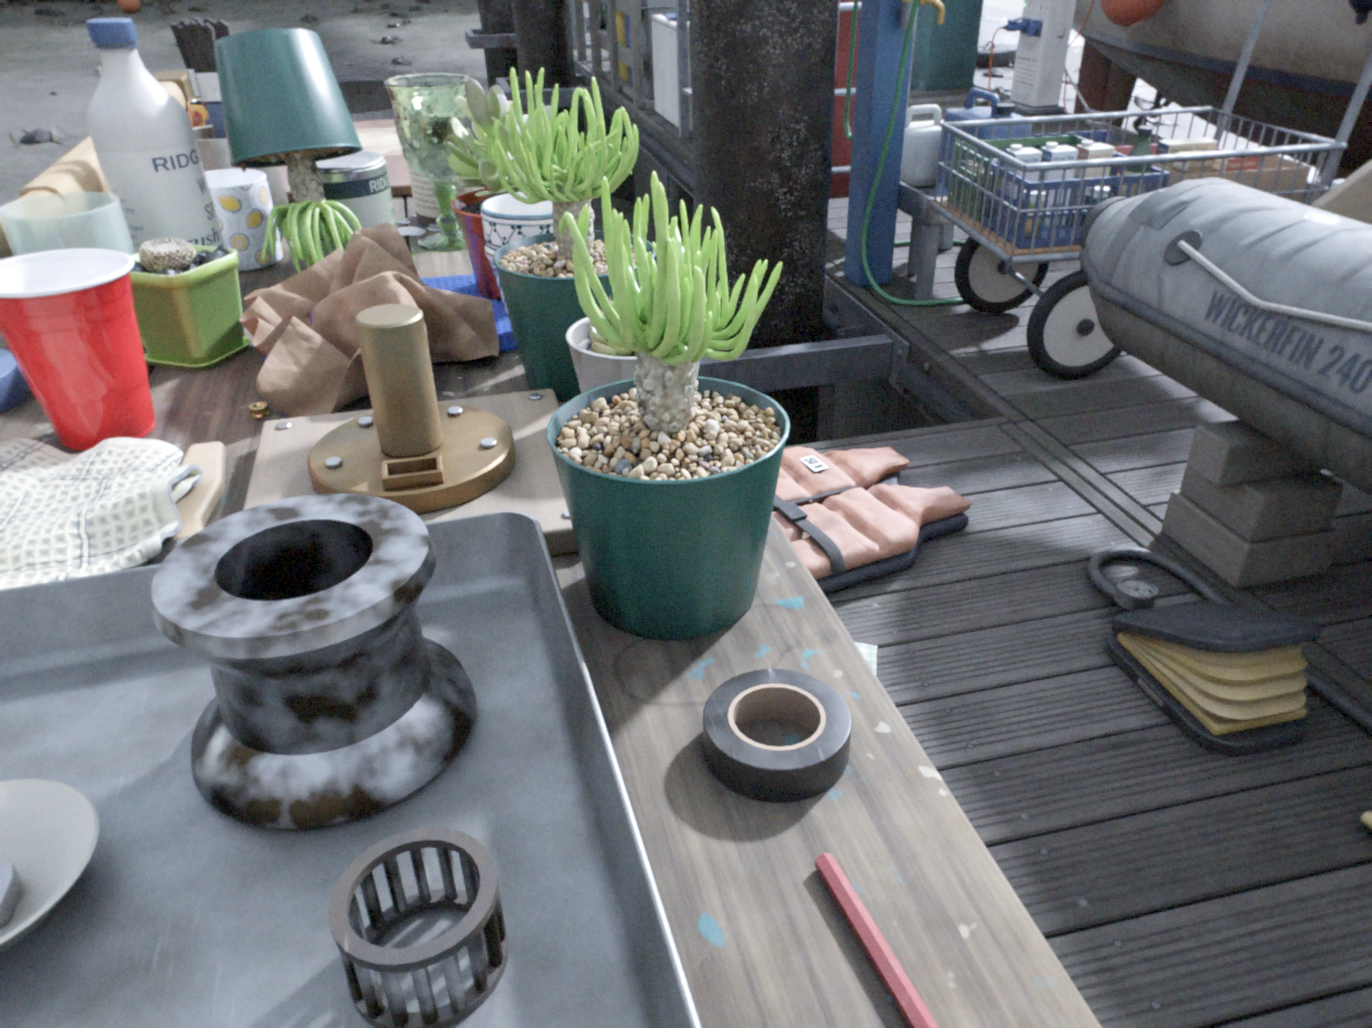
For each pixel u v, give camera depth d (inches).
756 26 107.93
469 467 23.87
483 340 33.28
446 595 21.40
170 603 15.16
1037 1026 13.30
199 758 16.71
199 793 16.82
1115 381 108.09
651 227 278.58
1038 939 14.38
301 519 17.17
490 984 13.58
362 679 15.91
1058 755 61.18
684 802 16.63
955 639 70.85
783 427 19.82
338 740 16.10
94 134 34.57
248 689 15.56
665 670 19.50
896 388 124.57
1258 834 55.98
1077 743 62.02
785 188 116.67
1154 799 58.16
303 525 17.20
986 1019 13.39
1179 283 71.78
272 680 15.34
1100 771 60.04
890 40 120.69
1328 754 61.05
